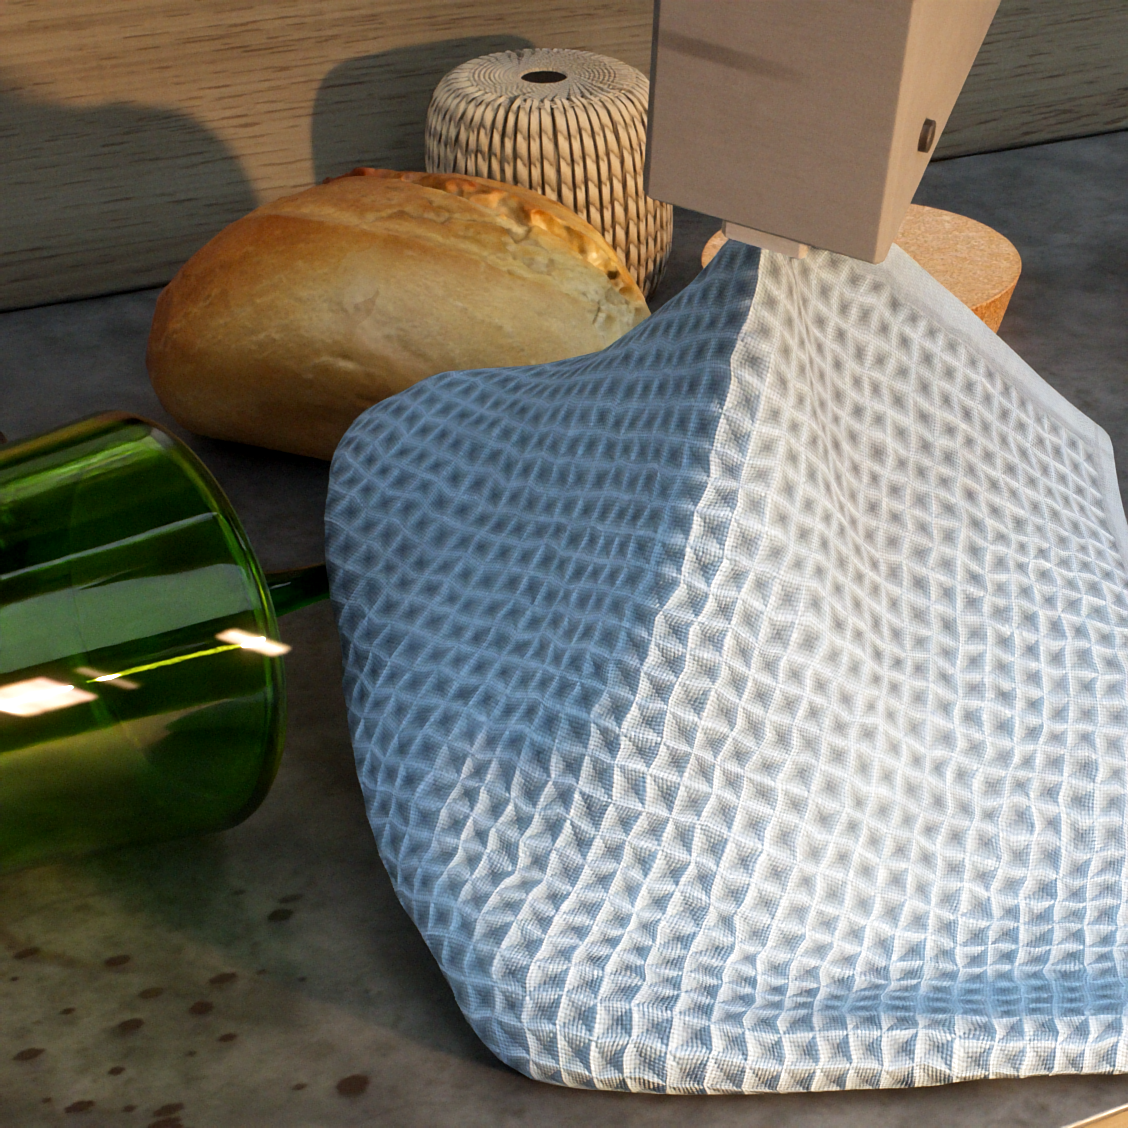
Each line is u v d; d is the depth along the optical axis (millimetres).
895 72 430
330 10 811
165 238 817
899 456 567
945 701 557
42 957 535
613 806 524
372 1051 516
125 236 810
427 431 591
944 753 554
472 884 520
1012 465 594
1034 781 562
